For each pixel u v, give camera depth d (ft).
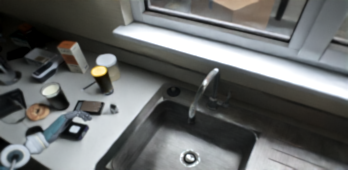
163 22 3.037
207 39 2.875
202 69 3.103
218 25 2.775
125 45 3.532
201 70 3.128
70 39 4.099
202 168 2.995
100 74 2.953
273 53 2.584
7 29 4.761
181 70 3.242
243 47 2.731
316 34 2.115
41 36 4.495
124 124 2.944
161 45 2.842
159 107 3.230
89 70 3.707
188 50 2.736
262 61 2.541
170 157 3.125
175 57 3.183
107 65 3.209
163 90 3.313
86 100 3.259
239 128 2.876
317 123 2.742
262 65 2.496
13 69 3.822
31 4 3.949
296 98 2.685
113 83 3.473
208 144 3.236
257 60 2.557
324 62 2.286
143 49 3.391
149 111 3.061
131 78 3.531
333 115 2.551
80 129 2.801
